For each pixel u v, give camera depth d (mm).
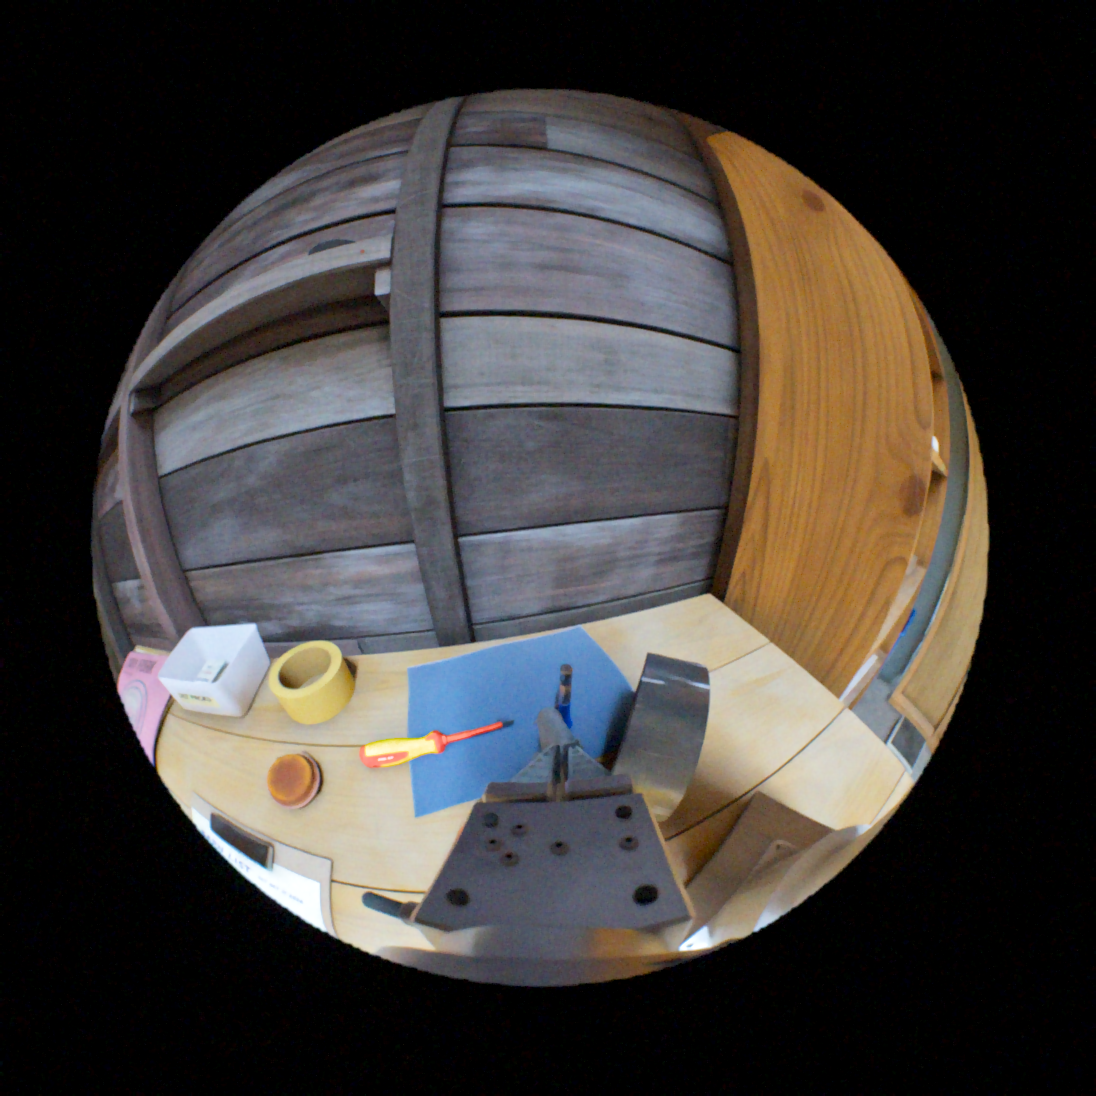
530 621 555
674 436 489
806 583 343
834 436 270
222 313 168
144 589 291
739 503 540
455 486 433
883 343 149
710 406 481
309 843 121
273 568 394
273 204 137
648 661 198
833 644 290
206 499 315
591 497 493
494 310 352
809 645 333
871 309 141
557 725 174
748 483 509
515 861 55
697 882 105
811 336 254
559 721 180
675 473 516
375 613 471
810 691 257
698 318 415
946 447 280
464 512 450
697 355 439
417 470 321
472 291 333
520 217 295
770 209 186
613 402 440
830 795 129
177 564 313
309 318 283
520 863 54
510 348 376
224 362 254
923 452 142
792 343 289
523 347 380
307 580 419
